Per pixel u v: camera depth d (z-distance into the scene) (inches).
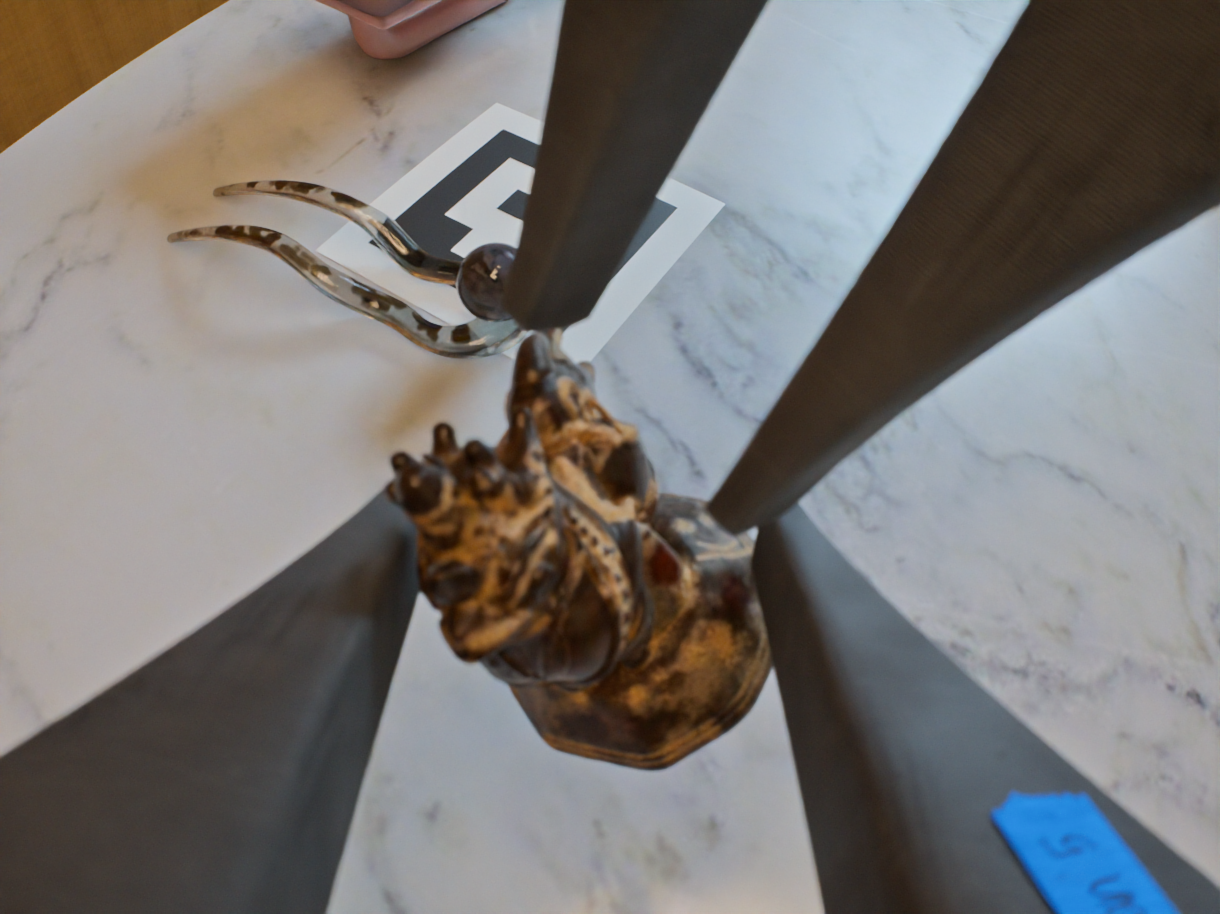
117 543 7.75
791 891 6.57
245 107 11.36
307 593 2.90
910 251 2.29
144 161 10.68
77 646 7.16
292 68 11.90
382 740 7.02
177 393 8.71
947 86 12.85
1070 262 2.02
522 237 3.24
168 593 7.54
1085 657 7.80
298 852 2.04
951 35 13.82
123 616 7.37
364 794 6.76
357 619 2.82
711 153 11.31
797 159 11.40
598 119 2.89
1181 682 7.69
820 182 11.18
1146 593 8.22
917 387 2.43
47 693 6.89
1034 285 2.09
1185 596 8.22
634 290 9.86
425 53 12.22
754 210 10.76
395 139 11.07
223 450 8.39
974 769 2.36
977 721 2.57
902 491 8.69
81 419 8.46
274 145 10.92
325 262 9.81
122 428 8.44
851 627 3.06
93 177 10.48
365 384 8.93
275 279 9.63
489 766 6.98
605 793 6.93
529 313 3.34
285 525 8.01
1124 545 8.52
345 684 2.56
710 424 8.96
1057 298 2.21
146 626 7.35
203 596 7.56
